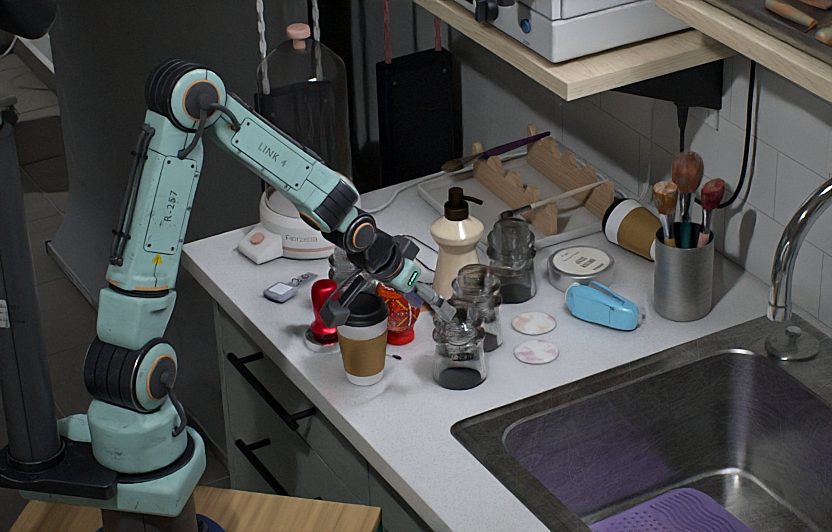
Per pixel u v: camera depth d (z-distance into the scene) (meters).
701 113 2.607
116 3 3.860
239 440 2.735
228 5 3.331
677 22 2.434
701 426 2.480
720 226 2.648
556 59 2.364
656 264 2.501
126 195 1.991
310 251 2.669
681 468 2.489
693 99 2.539
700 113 2.609
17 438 2.030
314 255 2.673
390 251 2.205
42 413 2.019
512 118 3.099
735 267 2.630
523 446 2.344
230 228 3.628
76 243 4.462
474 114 3.210
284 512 2.288
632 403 2.407
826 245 2.450
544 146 2.842
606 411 2.390
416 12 3.295
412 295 2.325
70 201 4.513
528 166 2.897
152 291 1.992
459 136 3.279
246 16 3.271
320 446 2.566
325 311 2.220
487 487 2.217
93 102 4.175
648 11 2.403
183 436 2.063
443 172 2.892
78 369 4.129
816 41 2.061
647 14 2.404
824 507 2.387
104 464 2.048
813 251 2.477
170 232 1.993
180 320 4.027
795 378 2.388
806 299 2.519
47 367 2.011
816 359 2.423
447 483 2.226
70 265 4.445
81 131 4.312
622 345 2.469
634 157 2.794
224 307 2.630
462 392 2.387
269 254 2.670
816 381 2.380
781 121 2.462
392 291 2.443
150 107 1.988
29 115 5.232
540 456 2.364
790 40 2.098
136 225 1.980
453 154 3.198
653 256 2.624
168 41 3.646
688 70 2.514
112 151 4.152
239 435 2.854
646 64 2.385
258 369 2.700
